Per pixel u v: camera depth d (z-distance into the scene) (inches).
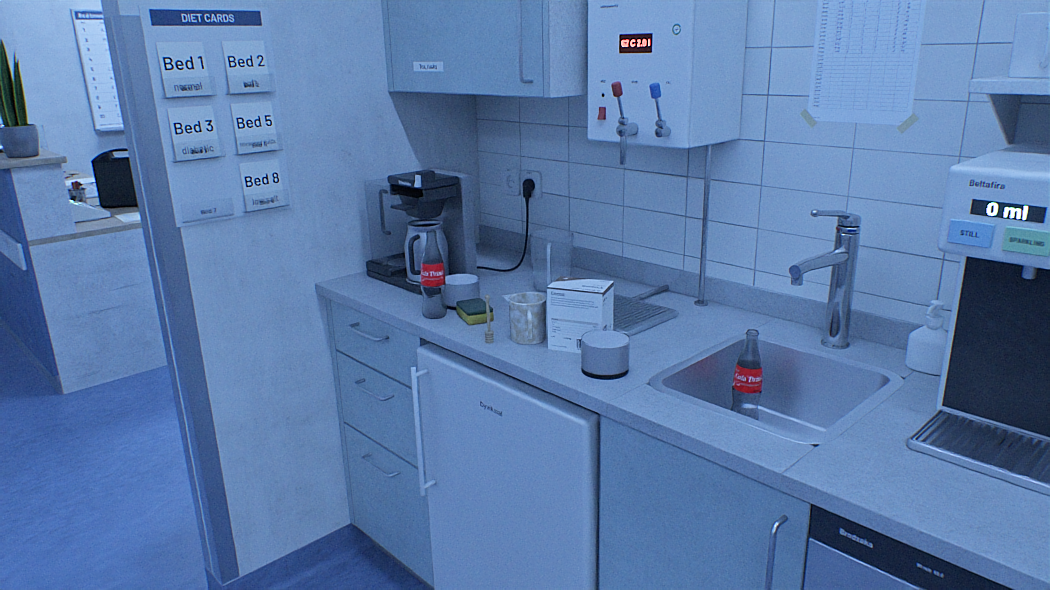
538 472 61.16
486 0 69.18
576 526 59.21
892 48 56.84
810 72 61.80
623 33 64.16
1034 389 45.76
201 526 83.23
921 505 40.80
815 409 61.43
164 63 67.20
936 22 54.32
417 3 76.53
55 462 116.58
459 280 75.68
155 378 145.99
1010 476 42.42
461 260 79.57
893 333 61.38
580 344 61.70
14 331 160.40
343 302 78.75
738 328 66.56
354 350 81.63
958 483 42.72
